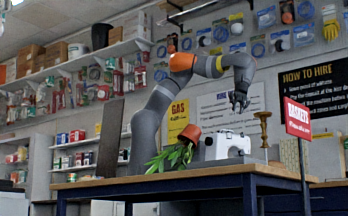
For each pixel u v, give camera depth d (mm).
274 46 4215
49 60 6306
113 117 4815
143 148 2607
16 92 6896
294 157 3961
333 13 3951
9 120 6841
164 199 2755
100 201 4548
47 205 6002
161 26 5254
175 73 2767
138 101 5457
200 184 1960
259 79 4480
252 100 4470
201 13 4942
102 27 5785
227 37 4658
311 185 3336
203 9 4854
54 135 6411
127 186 2231
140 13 5416
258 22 4384
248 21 4673
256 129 4379
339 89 3949
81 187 2416
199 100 4885
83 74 5961
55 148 6163
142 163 2584
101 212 4509
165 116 5164
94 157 5760
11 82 6812
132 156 2629
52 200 5576
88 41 6304
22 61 6755
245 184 1823
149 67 5451
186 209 4499
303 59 4224
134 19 5434
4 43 6983
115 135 4706
